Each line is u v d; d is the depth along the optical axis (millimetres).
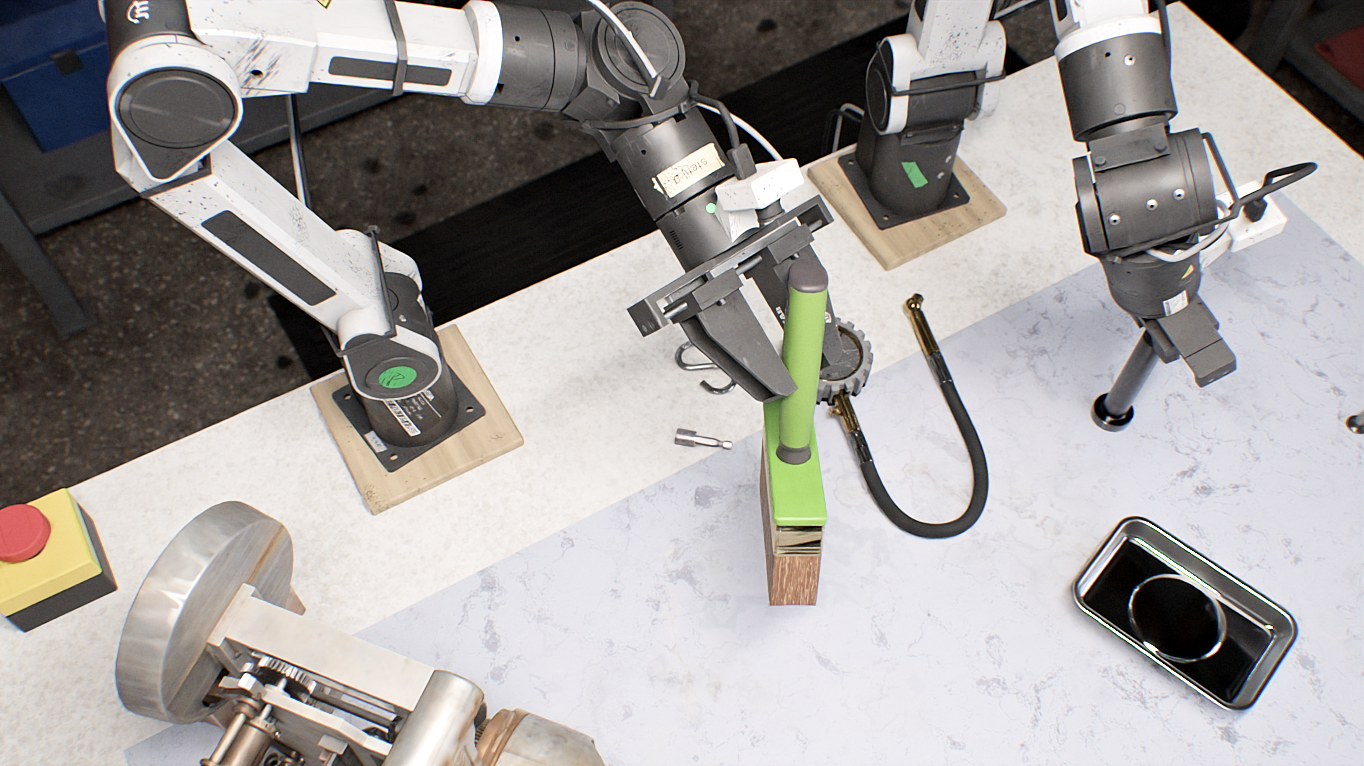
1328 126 2448
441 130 2425
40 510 922
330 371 2127
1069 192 1162
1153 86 719
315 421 1026
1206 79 1240
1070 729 897
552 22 725
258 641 717
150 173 675
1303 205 1156
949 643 930
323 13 674
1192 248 744
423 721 688
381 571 957
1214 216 716
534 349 1065
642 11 749
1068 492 997
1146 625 923
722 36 2569
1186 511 989
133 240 2276
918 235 1119
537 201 2326
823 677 915
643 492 993
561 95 735
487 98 723
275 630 720
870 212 1127
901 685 912
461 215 2311
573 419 1029
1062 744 891
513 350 1064
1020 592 951
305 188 893
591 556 964
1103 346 1071
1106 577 944
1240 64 1251
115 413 2085
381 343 854
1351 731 899
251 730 689
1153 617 927
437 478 986
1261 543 975
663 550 967
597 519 980
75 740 888
